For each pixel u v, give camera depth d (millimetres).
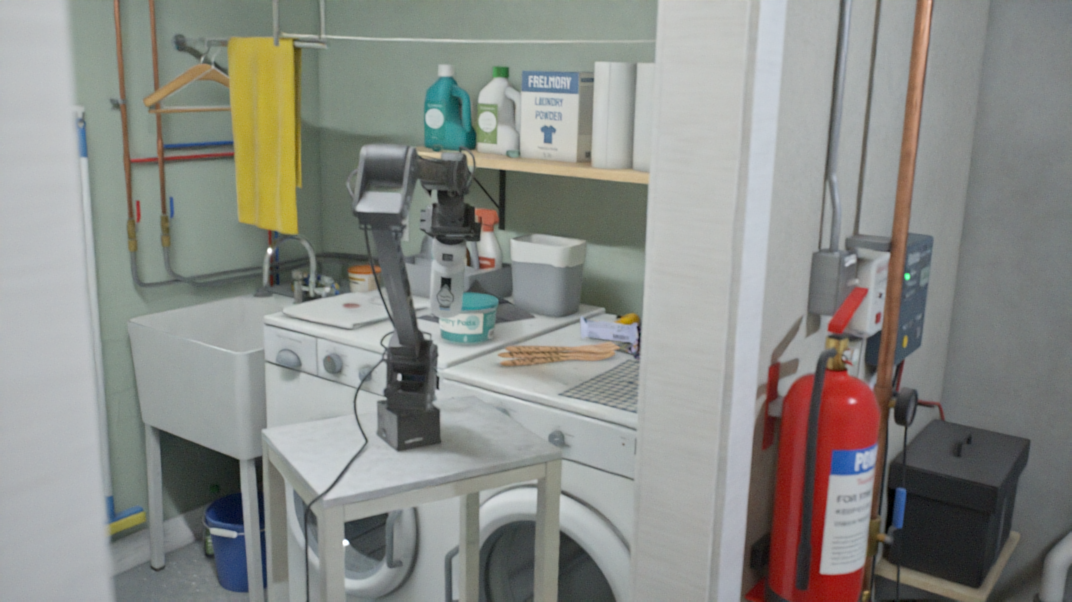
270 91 2997
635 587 1582
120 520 3262
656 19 2881
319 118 3772
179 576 3339
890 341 1771
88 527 623
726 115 1350
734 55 1329
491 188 3344
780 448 1546
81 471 613
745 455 1496
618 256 3093
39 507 595
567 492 2227
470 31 3285
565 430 2190
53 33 558
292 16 3597
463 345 2570
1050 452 2450
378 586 2647
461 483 1713
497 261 3062
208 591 3251
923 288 2031
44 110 561
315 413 2752
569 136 2827
